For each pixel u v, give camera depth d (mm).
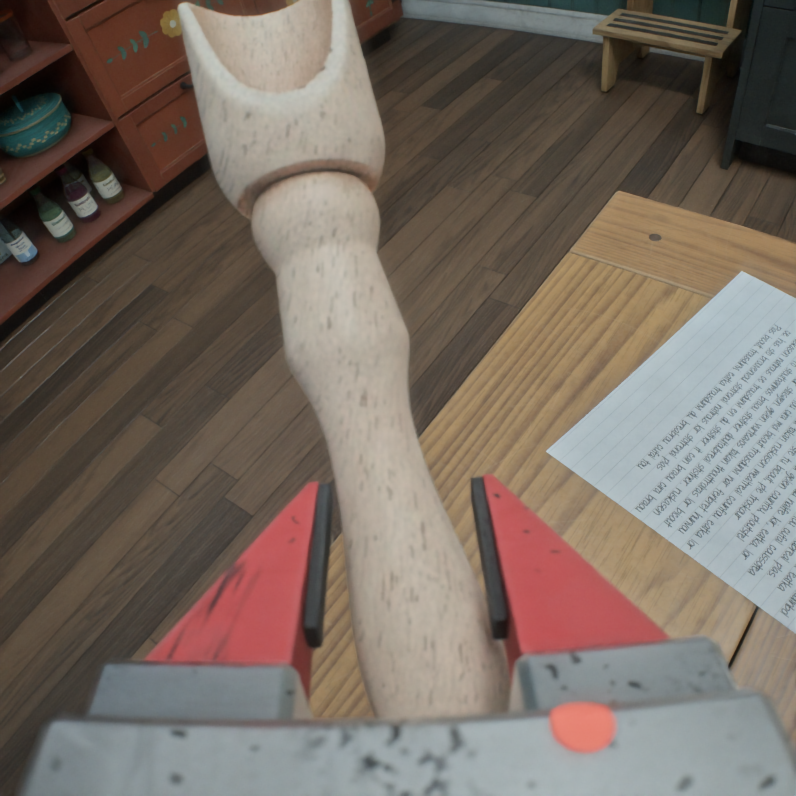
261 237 107
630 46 1933
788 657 290
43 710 1051
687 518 343
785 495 340
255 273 1664
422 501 102
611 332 428
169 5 1578
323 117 101
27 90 1751
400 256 1613
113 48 1514
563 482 368
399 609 96
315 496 108
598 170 1710
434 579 97
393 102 2095
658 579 326
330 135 102
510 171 1761
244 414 1389
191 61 111
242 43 132
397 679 94
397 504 100
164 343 1563
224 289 1646
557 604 84
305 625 87
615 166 1711
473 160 1818
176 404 1437
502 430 396
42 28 1427
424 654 94
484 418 403
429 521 101
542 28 2252
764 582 314
